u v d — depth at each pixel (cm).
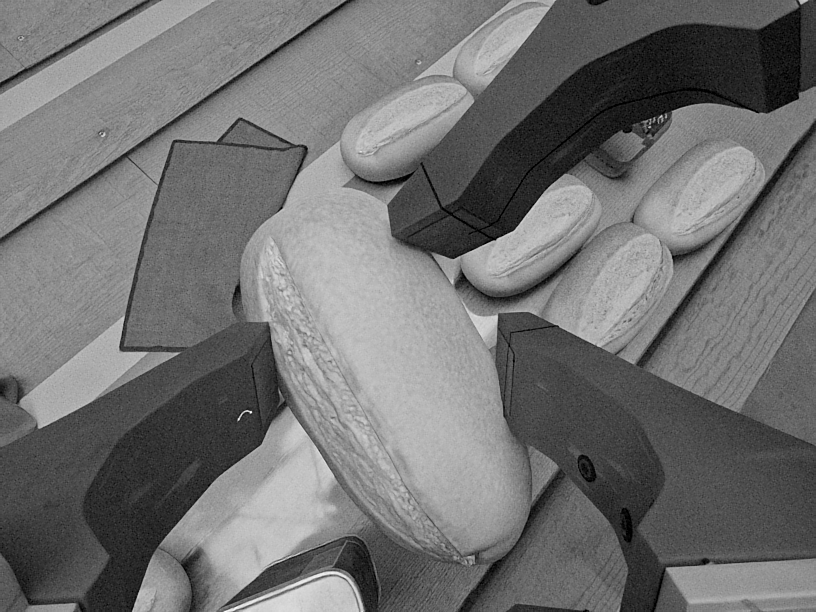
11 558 5.1
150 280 33.7
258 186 36.7
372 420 9.8
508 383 11.2
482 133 9.2
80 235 34.8
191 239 34.8
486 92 9.3
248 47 42.3
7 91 39.1
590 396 8.6
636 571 5.4
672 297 35.5
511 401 11.1
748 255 37.2
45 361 31.3
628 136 41.0
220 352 10.2
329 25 43.9
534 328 11.1
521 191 10.4
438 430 10.2
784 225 38.5
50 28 41.9
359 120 34.8
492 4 46.0
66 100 39.1
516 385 10.7
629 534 7.6
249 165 37.5
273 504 29.0
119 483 7.1
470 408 11.0
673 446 6.8
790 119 42.7
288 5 44.5
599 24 7.8
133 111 39.1
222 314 31.8
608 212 38.0
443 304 11.4
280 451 30.1
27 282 33.3
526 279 31.1
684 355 33.9
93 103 39.2
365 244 10.6
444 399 10.5
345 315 9.8
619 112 9.3
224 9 43.9
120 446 7.2
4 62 40.2
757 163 34.9
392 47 43.3
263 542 28.2
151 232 35.0
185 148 37.9
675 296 35.6
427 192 10.0
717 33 6.7
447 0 45.9
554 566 28.5
